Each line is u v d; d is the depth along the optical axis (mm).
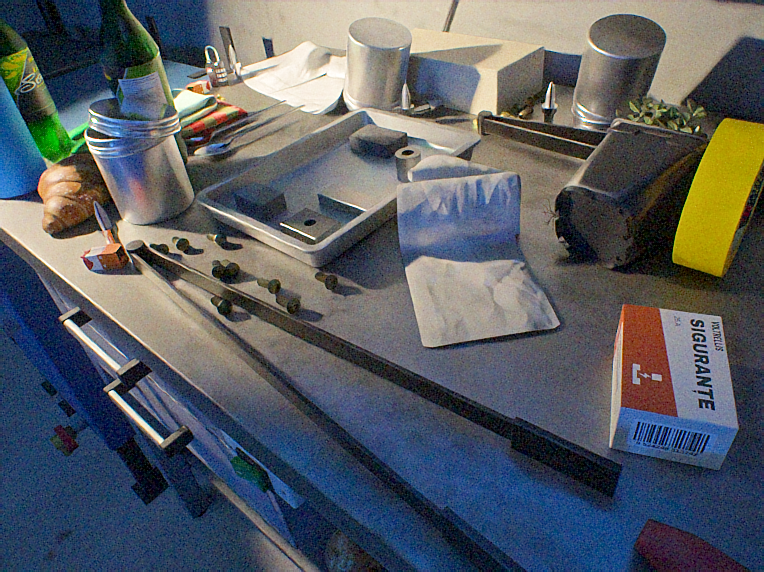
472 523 307
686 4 656
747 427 335
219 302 468
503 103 720
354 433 362
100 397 1095
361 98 738
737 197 373
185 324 464
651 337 347
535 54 734
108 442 1146
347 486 332
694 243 401
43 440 1460
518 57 716
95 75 1241
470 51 755
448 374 393
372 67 699
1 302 1018
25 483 1359
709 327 349
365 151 673
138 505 1283
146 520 1251
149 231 590
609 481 302
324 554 951
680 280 445
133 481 1335
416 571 293
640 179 429
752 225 493
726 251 389
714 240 390
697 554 257
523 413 361
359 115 717
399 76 722
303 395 363
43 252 578
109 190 592
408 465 339
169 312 479
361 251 522
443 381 388
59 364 1006
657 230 450
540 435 317
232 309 474
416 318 442
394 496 324
